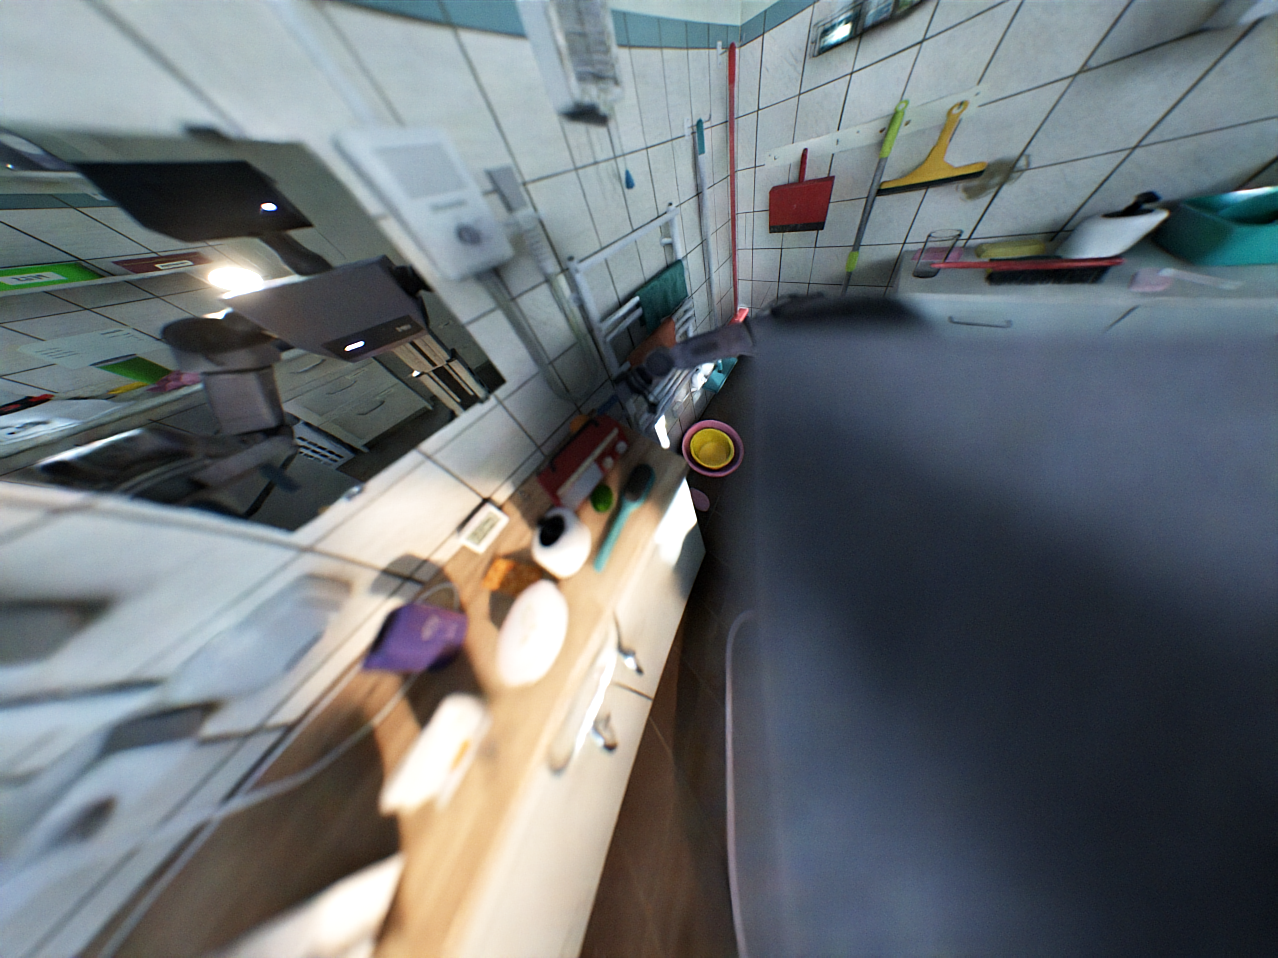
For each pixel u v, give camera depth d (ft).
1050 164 3.125
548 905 1.937
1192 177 2.926
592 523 2.012
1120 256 2.689
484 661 1.629
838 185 3.962
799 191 4.044
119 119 1.073
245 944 1.170
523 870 1.664
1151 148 2.913
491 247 1.601
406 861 1.332
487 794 1.354
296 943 1.133
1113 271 2.828
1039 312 2.850
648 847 2.665
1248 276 2.543
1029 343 0.364
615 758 2.390
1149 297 2.543
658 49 2.690
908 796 0.173
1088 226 2.936
